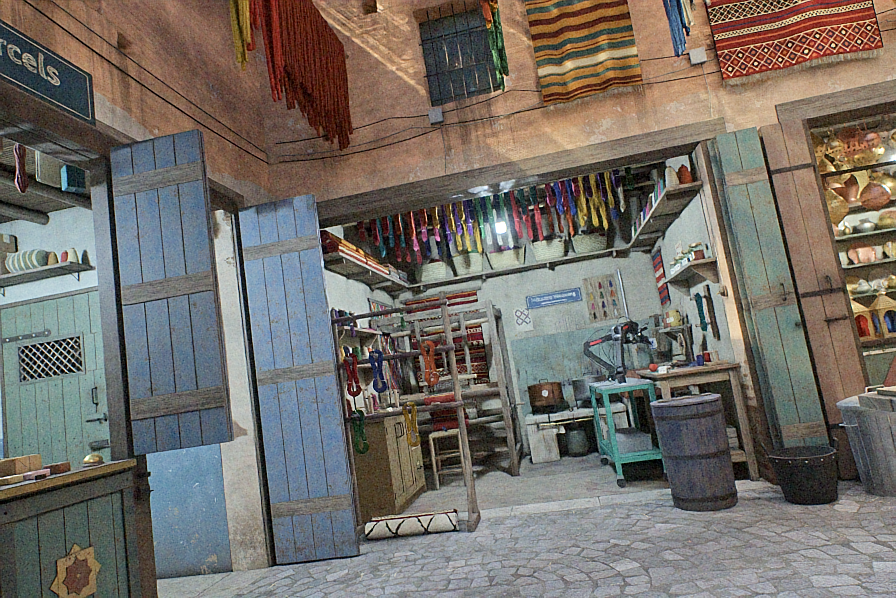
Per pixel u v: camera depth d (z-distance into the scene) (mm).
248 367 3788
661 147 4070
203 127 3768
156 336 2655
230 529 3700
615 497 4060
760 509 3308
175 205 2713
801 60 3908
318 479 3645
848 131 4206
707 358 4181
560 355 6508
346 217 4542
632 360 6363
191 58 3774
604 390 4391
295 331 3769
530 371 6550
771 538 2818
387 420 4501
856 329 3738
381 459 4388
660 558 2780
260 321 3812
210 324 2627
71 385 4014
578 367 6459
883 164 4191
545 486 4761
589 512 3785
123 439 2627
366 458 4409
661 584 2479
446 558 3278
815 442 3617
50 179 2914
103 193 2775
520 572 2878
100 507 2416
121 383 2657
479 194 4474
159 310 2667
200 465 3777
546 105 4262
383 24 4565
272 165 4614
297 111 4628
